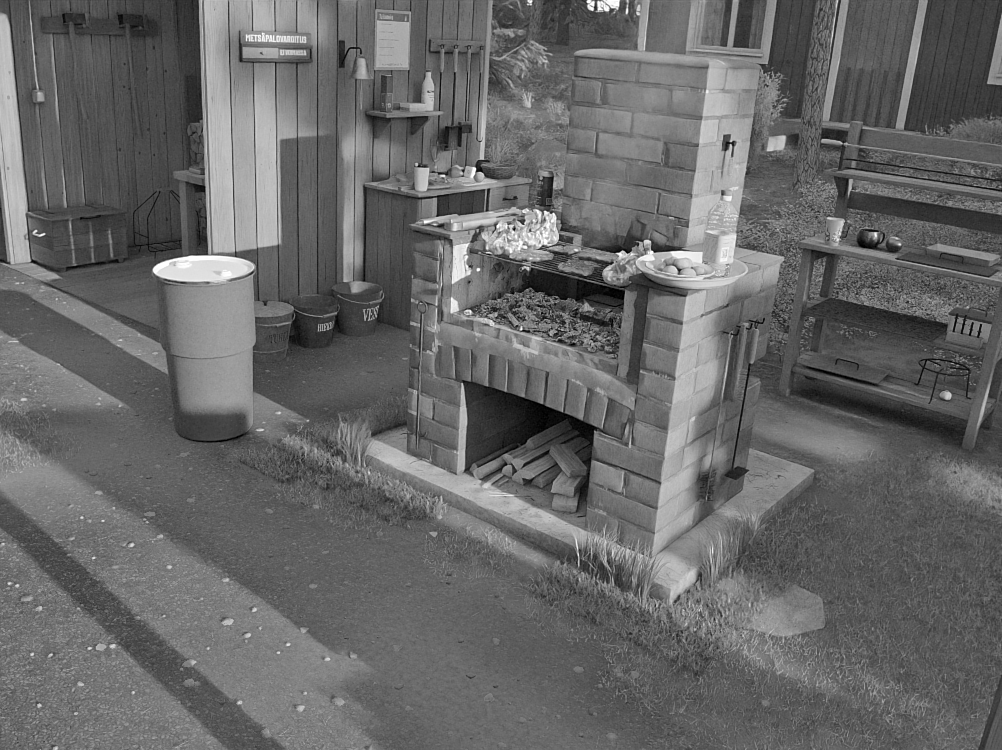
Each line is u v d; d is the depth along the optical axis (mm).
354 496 3526
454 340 3445
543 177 3771
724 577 3148
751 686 2617
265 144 4779
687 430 3068
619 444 3086
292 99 4836
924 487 3891
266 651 2634
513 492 3502
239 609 2812
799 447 4209
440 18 5509
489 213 3658
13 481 3461
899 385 4592
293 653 2634
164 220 7056
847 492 3797
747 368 3339
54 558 2999
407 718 2415
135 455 3730
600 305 3665
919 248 4580
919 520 3607
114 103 6506
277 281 5074
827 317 4547
